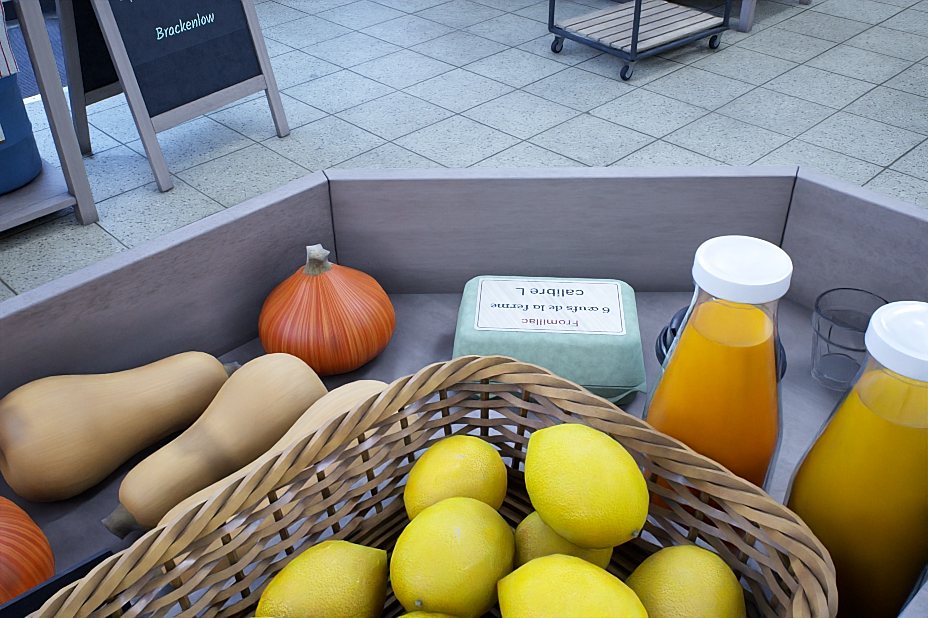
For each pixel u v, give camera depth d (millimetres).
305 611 439
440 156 2830
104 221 2529
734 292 495
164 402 728
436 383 547
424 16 3923
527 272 917
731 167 867
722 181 857
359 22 3870
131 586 445
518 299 797
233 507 470
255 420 679
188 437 677
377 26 3825
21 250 2411
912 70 3354
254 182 2705
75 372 749
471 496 501
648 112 3079
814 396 797
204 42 2688
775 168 864
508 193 866
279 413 683
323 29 3803
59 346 729
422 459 522
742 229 887
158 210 2576
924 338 451
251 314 859
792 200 867
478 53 3553
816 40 3622
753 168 865
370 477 544
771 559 464
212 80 2729
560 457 453
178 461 664
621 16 3555
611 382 762
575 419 538
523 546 476
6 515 594
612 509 439
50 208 2420
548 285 814
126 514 658
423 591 434
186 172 2763
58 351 730
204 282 805
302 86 3303
